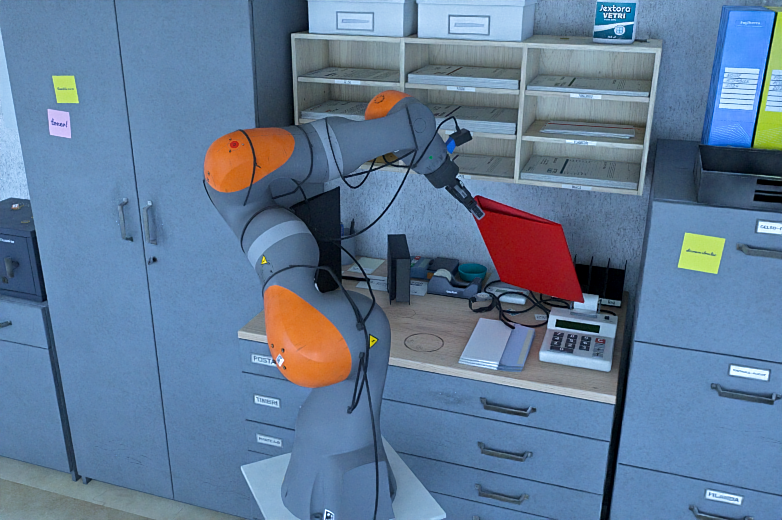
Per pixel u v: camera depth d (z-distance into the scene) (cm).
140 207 218.3
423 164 173.3
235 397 231.5
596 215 219.6
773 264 147.8
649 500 174.6
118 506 260.3
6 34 212.7
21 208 263.2
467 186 229.3
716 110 171.1
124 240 224.4
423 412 186.6
